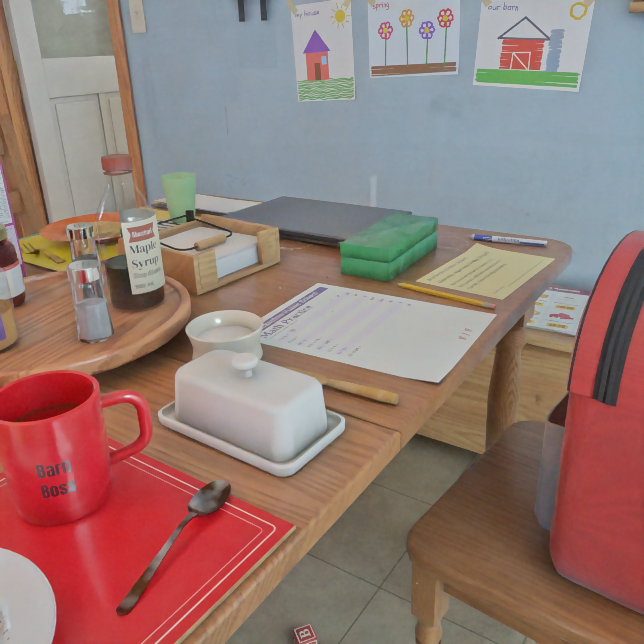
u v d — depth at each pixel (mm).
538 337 1472
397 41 1809
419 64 1797
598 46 1537
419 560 866
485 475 1017
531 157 1716
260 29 2047
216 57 2184
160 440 608
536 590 803
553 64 1606
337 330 823
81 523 499
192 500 511
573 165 1663
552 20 1572
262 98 2137
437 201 1913
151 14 2277
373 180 1644
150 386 705
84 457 486
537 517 851
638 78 1514
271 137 2172
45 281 938
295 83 2045
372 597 1363
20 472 473
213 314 774
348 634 1281
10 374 662
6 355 713
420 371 712
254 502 521
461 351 757
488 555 860
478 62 1706
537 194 1741
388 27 1810
